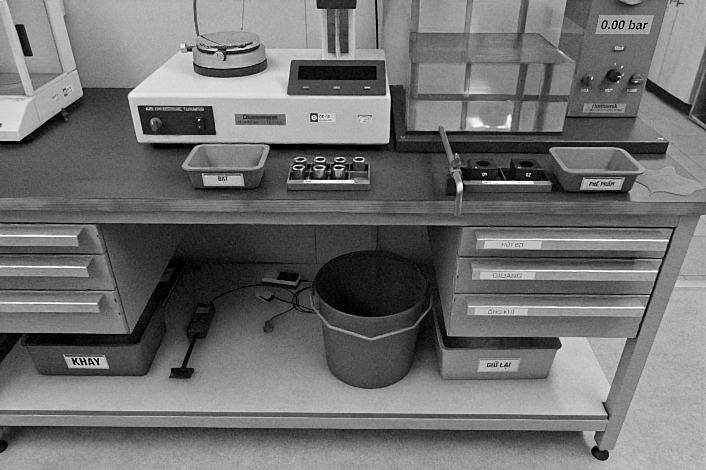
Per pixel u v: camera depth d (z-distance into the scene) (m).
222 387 1.453
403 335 1.371
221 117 1.198
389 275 1.552
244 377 1.483
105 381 1.469
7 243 1.089
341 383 1.466
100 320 1.234
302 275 1.882
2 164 1.176
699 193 1.071
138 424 1.409
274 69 1.338
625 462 1.460
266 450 1.488
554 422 1.391
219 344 1.592
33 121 1.305
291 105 1.183
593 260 1.139
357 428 1.409
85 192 1.067
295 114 1.193
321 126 1.206
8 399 1.416
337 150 1.246
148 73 1.634
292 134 1.217
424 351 1.570
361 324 1.315
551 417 1.385
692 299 2.051
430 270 1.909
